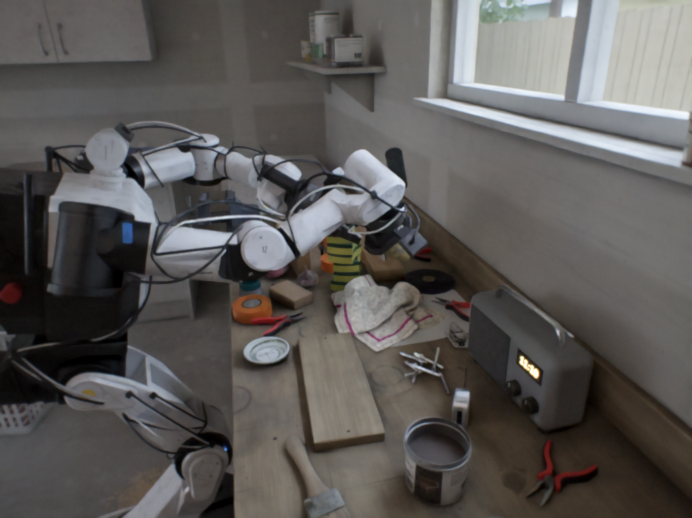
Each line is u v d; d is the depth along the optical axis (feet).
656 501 2.329
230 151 4.319
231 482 5.316
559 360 2.524
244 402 3.044
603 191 2.757
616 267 2.726
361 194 3.220
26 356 3.244
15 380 3.265
